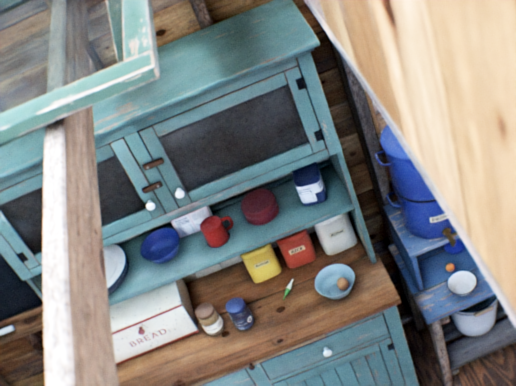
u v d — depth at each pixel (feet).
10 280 8.955
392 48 3.013
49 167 4.176
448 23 2.114
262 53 6.766
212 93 6.837
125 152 7.007
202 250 8.451
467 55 2.064
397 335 8.994
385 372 9.490
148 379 8.678
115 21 5.103
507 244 2.439
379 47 3.268
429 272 9.629
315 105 7.197
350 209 8.268
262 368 8.761
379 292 8.588
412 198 8.575
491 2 1.697
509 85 1.819
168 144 7.102
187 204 7.585
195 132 7.090
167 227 8.931
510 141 1.992
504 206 2.303
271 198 8.436
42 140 6.891
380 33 3.120
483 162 2.352
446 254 9.755
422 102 2.881
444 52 2.285
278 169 7.586
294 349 8.677
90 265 3.894
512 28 1.636
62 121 4.526
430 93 2.691
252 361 8.506
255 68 6.661
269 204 8.373
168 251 8.590
